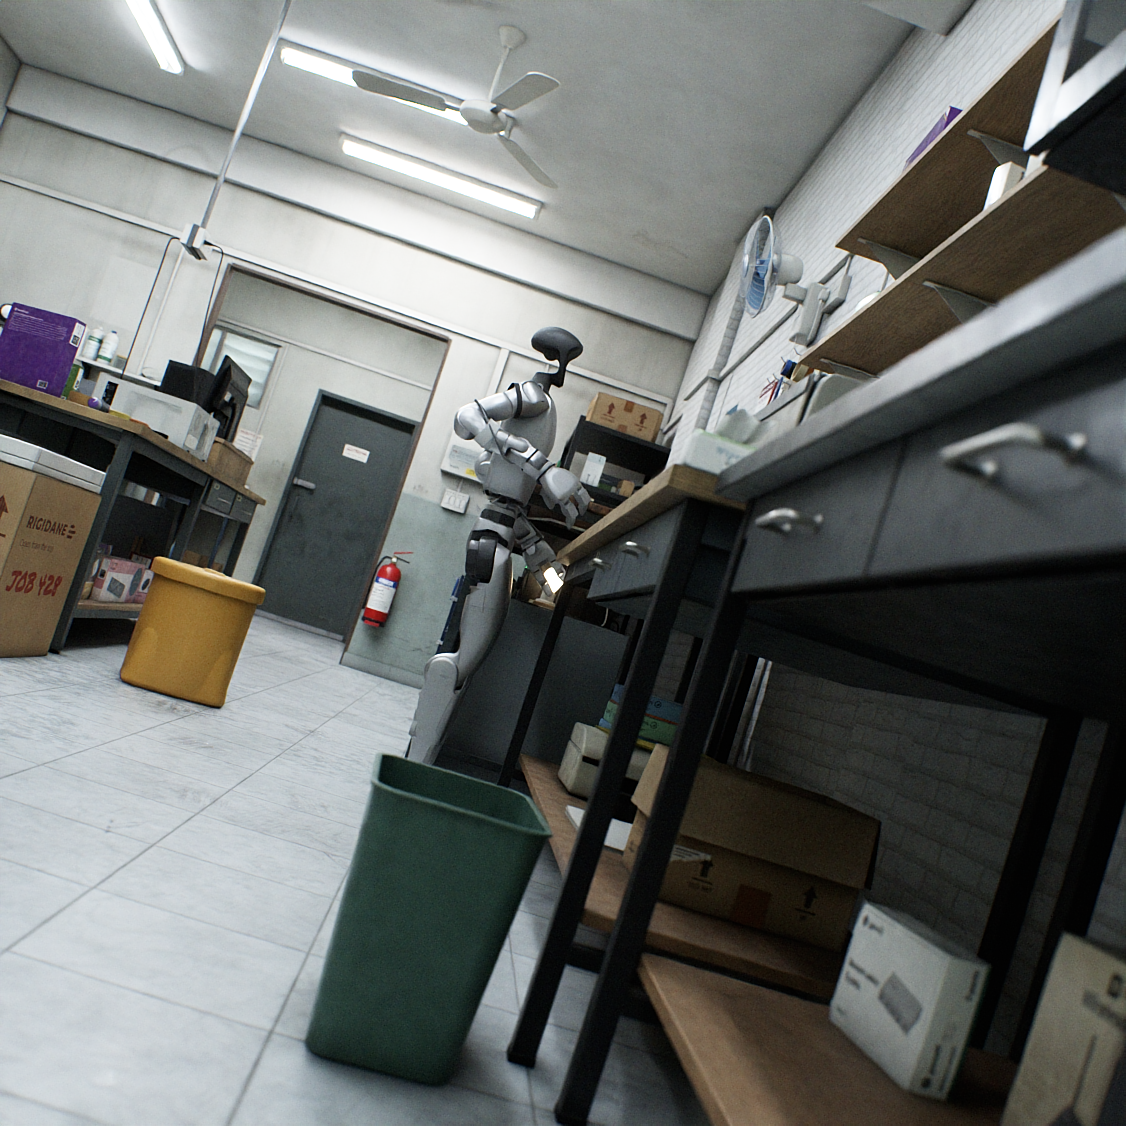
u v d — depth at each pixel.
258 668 5.176
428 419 7.166
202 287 7.067
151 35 5.891
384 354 9.852
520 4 4.625
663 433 7.298
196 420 4.256
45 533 3.153
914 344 2.485
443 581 7.130
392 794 1.197
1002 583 0.648
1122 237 0.513
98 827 1.794
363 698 5.328
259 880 1.793
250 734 3.215
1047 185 1.668
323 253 7.148
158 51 6.012
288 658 6.263
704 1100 0.892
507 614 3.281
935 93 3.387
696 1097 1.440
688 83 4.833
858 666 1.658
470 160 6.374
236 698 3.894
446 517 7.149
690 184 5.795
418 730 2.783
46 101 6.949
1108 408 0.550
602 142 5.640
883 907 1.230
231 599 3.504
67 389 3.893
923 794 1.945
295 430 9.750
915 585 0.816
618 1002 1.236
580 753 2.471
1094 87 1.004
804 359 2.819
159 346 7.026
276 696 4.319
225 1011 1.240
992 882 1.629
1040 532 0.579
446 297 7.211
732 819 1.602
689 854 1.606
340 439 9.885
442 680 2.792
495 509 2.936
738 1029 1.077
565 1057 1.438
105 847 1.700
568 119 5.511
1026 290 0.606
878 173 3.796
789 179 5.403
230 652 3.544
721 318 6.013
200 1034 1.159
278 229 7.128
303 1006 1.329
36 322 3.670
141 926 1.417
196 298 7.060
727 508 1.407
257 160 7.059
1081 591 0.592
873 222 2.684
